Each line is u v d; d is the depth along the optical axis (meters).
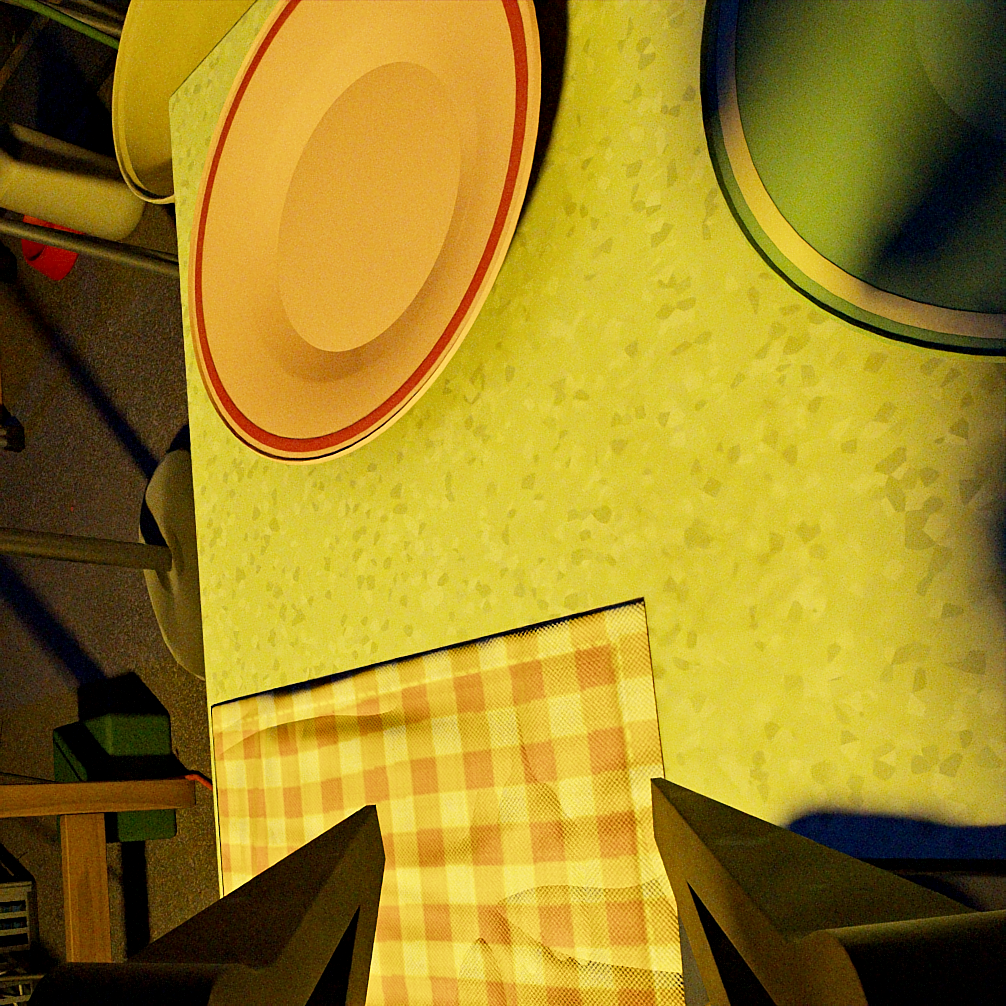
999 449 0.211
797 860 0.122
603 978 0.281
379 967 0.349
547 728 0.297
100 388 2.129
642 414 0.275
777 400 0.247
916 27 0.219
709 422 0.260
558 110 0.298
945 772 0.217
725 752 0.255
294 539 0.390
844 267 0.218
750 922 0.116
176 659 1.729
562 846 0.292
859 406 0.232
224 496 0.427
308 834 0.380
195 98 0.449
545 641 0.298
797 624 0.242
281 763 0.393
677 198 0.268
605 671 0.282
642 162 0.276
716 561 0.258
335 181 0.366
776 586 0.246
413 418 0.342
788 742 0.243
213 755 0.430
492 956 0.311
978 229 0.203
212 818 1.786
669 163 0.270
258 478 0.409
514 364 0.309
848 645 0.233
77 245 1.624
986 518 0.212
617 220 0.282
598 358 0.286
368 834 0.162
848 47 0.225
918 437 0.223
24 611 2.402
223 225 0.404
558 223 0.297
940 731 0.218
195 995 0.102
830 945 0.093
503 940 0.308
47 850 2.288
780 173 0.230
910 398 0.224
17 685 2.426
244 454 0.416
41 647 2.328
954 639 0.217
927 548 0.221
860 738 0.231
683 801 0.146
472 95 0.310
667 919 0.266
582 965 0.286
